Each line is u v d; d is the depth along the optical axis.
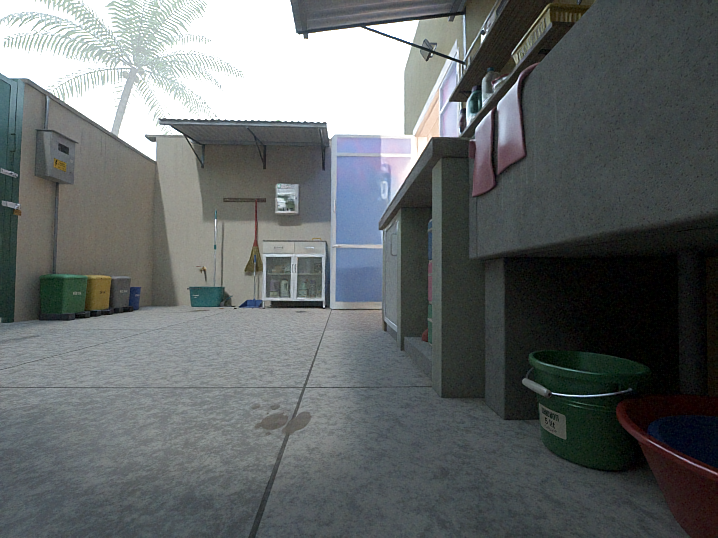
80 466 0.588
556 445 0.633
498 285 0.840
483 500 0.508
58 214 2.948
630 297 0.828
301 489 0.534
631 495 0.518
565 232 0.531
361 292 4.000
